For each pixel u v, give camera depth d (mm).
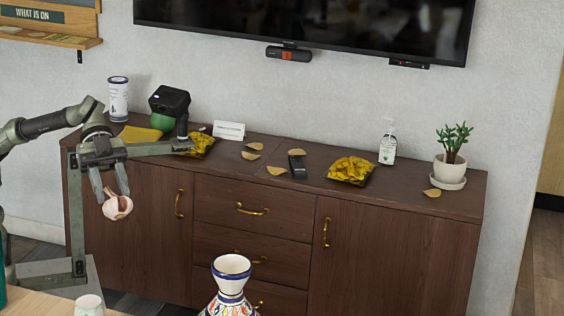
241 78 2818
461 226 2303
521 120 2547
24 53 3084
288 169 2532
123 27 2898
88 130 1503
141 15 2757
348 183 2452
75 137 2696
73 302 1715
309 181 2450
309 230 2475
